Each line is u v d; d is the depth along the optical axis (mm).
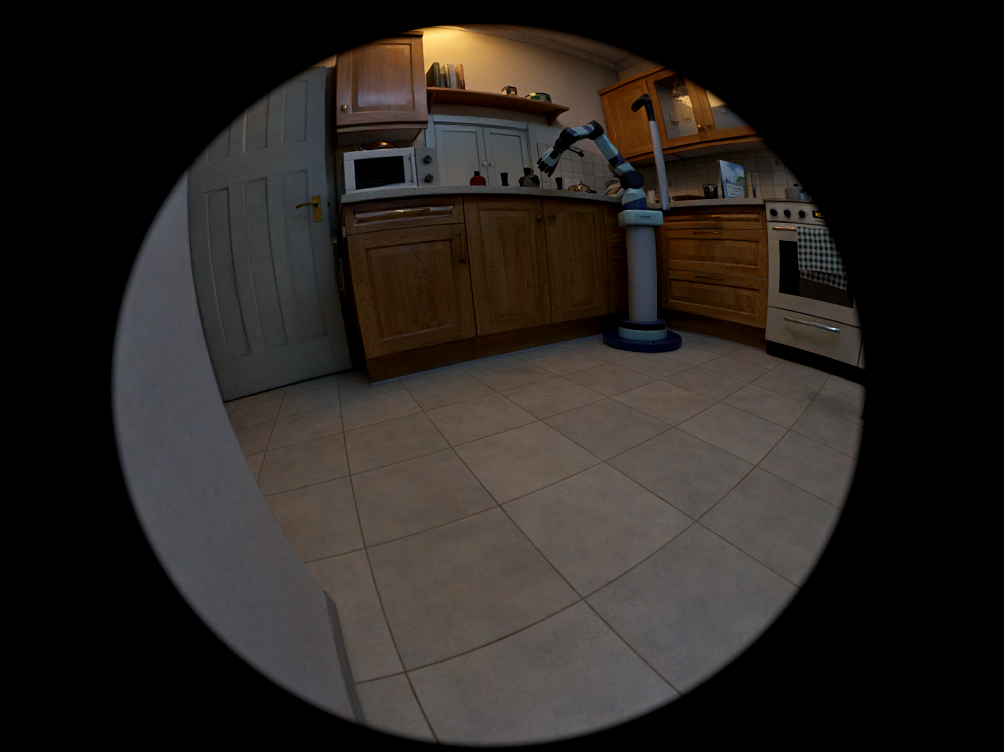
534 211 1571
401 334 1500
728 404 1016
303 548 593
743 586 387
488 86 1703
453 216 1417
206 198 1163
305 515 698
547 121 1965
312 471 884
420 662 365
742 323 1580
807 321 1139
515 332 1814
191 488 173
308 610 304
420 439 1031
